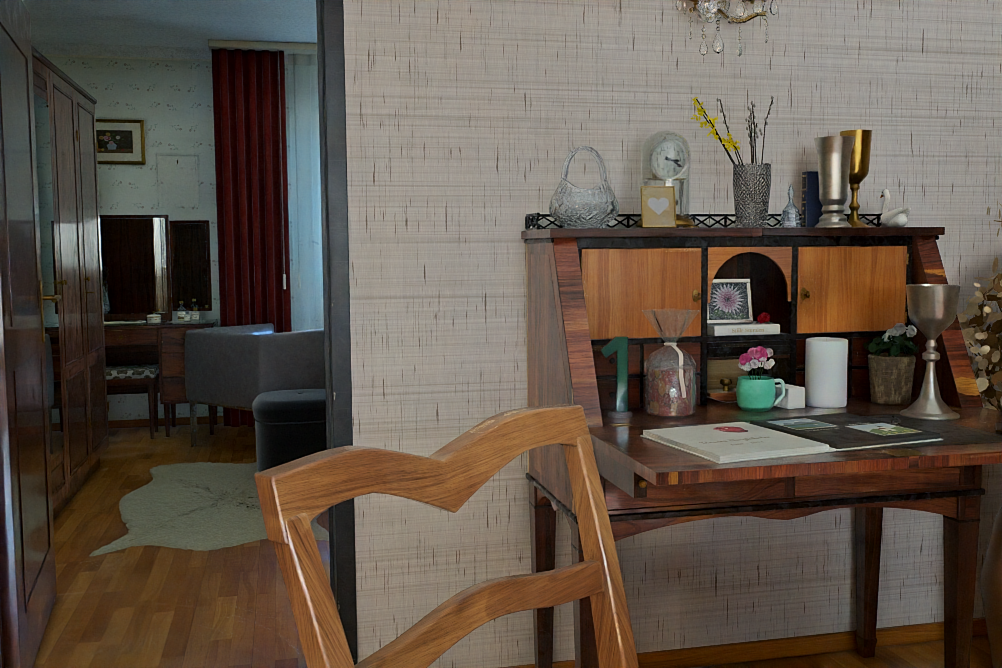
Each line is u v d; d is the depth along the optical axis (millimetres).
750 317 2542
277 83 6554
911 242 2564
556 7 2582
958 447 1925
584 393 2214
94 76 6551
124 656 2915
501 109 2571
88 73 6541
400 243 2540
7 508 2575
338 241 2494
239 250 6599
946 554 2466
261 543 4036
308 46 6496
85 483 5124
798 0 2730
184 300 6712
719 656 2814
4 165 2628
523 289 2621
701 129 2696
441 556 2627
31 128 3177
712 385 2726
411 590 2617
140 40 6376
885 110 2814
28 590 2795
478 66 2549
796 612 2875
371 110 2498
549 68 2590
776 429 2078
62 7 5507
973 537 2428
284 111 6545
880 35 2793
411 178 2533
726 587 2819
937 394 2266
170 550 3953
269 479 753
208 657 2902
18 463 2693
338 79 2463
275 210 6631
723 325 2498
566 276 2312
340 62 2461
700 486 2254
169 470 5391
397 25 2496
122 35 6225
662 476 1737
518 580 947
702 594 2804
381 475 848
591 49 2611
